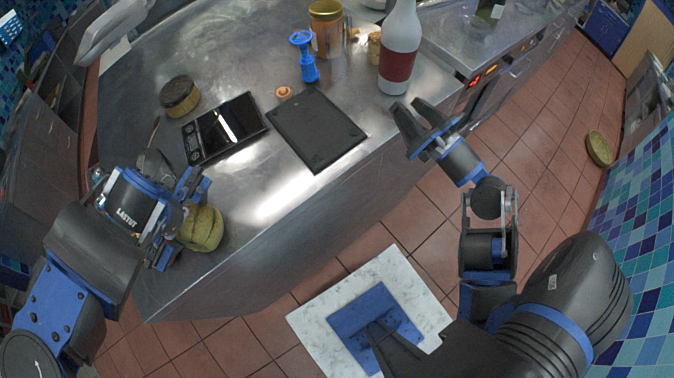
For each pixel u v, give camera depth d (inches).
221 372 41.27
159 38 30.78
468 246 13.74
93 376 33.74
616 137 65.31
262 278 27.21
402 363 10.99
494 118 66.19
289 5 31.19
